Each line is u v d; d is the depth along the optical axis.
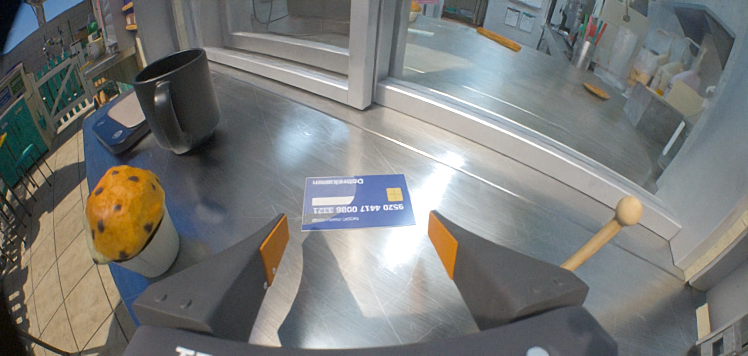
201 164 0.206
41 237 0.588
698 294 0.138
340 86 0.288
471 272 0.098
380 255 0.168
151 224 0.102
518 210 0.209
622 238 0.193
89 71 0.479
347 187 0.208
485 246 0.107
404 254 0.170
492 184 0.231
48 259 0.541
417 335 0.130
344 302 0.141
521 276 0.081
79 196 0.974
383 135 0.266
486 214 0.203
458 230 0.126
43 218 0.685
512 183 0.234
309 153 0.234
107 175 0.091
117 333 0.558
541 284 0.075
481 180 0.235
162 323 0.050
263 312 0.127
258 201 0.186
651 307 0.134
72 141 1.361
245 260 0.089
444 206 0.205
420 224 0.190
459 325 0.136
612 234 0.080
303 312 0.132
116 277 0.108
